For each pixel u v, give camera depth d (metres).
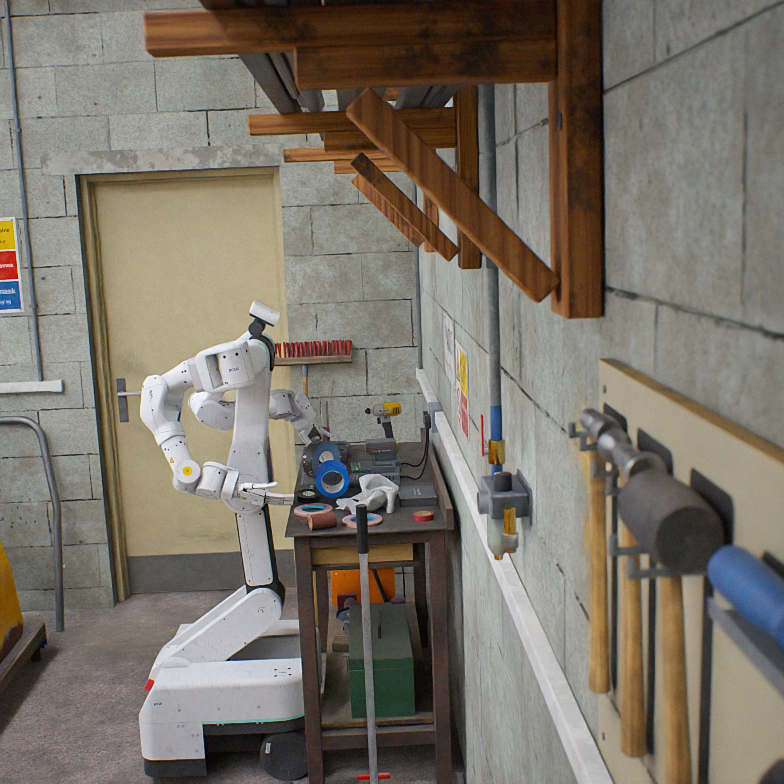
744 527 0.711
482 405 2.421
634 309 1.051
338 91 1.919
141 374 4.880
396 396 4.771
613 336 1.144
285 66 1.604
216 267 4.803
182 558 5.048
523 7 1.136
